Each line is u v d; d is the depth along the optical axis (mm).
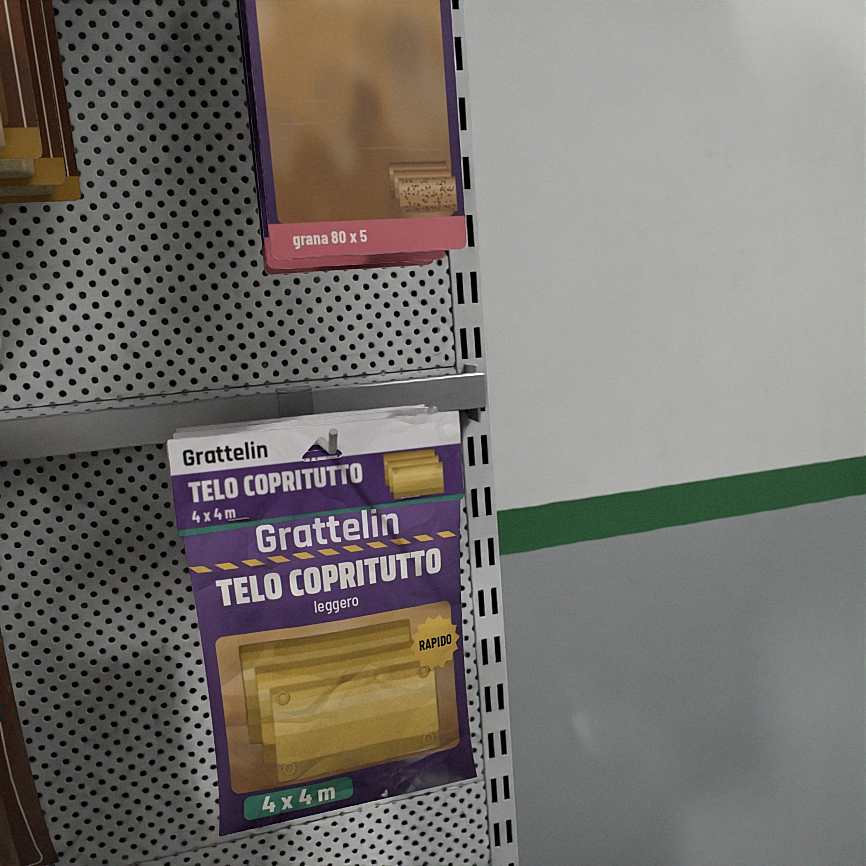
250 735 474
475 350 720
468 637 754
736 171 827
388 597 485
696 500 870
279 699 474
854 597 954
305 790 489
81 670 636
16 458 558
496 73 742
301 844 711
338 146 440
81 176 586
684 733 910
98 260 598
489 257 765
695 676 903
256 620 465
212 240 619
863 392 914
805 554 923
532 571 826
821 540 927
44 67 446
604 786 889
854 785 998
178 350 656
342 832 722
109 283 602
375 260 503
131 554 635
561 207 778
